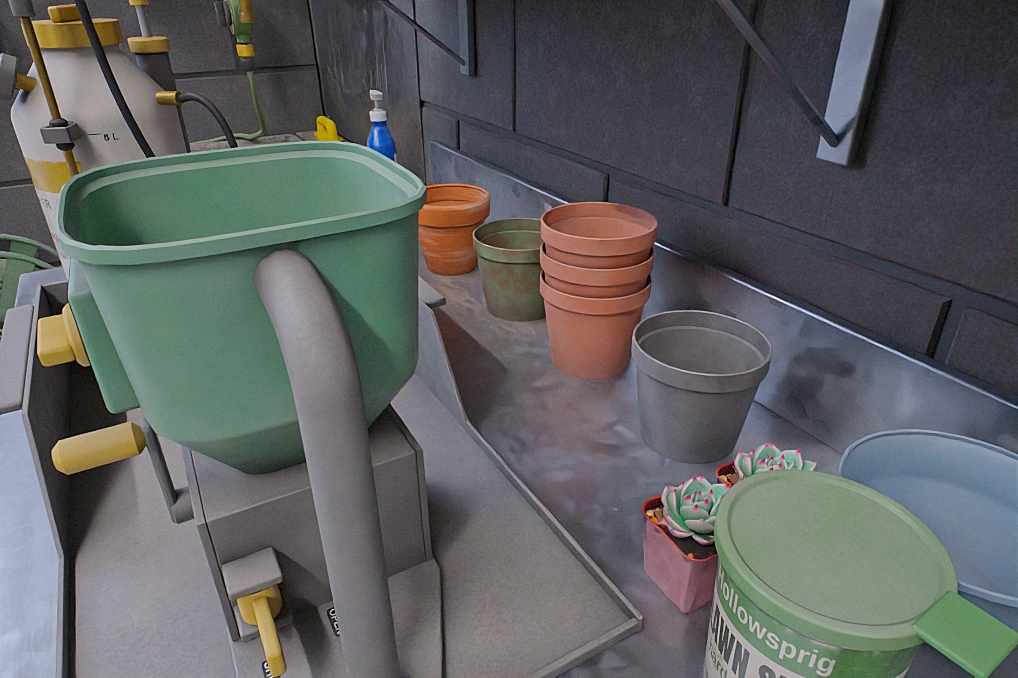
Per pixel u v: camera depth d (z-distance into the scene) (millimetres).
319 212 442
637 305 624
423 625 398
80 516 492
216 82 1597
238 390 311
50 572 452
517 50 877
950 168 451
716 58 598
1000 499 440
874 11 456
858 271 530
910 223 484
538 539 469
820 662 282
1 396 473
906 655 281
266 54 1627
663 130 679
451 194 928
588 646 385
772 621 287
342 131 1630
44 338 325
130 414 607
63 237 272
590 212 679
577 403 627
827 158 514
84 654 392
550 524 477
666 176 691
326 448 264
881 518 321
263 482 374
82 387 648
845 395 539
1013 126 414
